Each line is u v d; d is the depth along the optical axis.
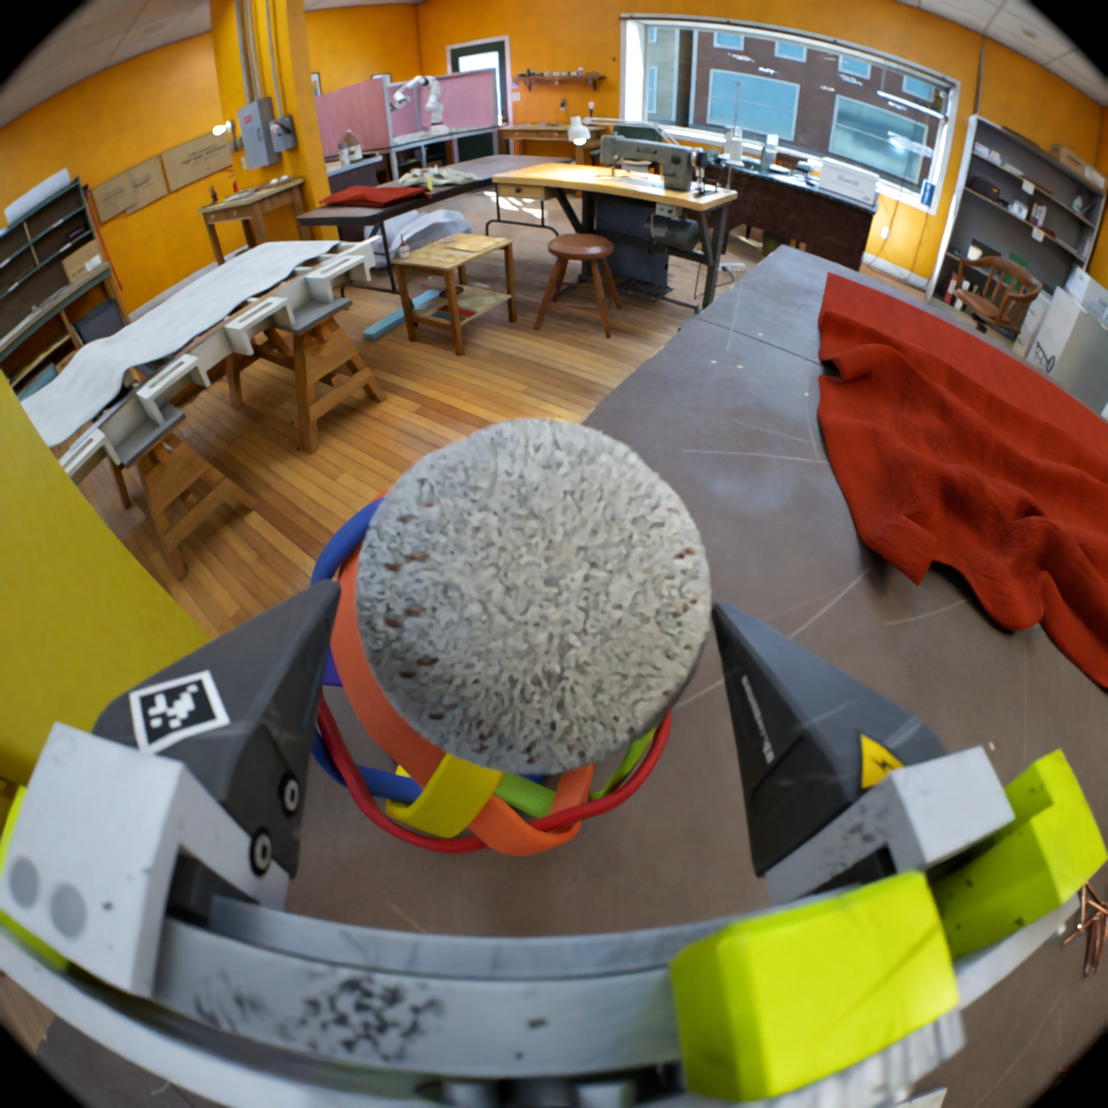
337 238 2.975
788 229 2.931
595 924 0.283
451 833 0.197
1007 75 1.292
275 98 2.017
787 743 0.076
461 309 2.323
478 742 0.093
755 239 3.789
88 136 1.791
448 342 2.439
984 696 0.362
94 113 1.657
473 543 0.084
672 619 0.091
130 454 1.129
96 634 0.601
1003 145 1.844
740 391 0.650
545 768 0.103
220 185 3.479
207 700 0.059
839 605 0.437
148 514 1.750
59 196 1.889
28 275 2.007
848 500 0.519
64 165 1.775
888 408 0.635
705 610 0.107
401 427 1.998
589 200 2.468
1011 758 0.318
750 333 0.764
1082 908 0.186
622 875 0.305
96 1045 0.125
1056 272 2.273
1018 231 2.325
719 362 0.698
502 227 3.817
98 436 1.027
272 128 2.137
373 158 2.859
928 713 0.361
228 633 0.076
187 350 1.278
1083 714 0.325
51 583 0.512
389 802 0.277
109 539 0.858
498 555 0.084
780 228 2.962
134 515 1.753
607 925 0.282
